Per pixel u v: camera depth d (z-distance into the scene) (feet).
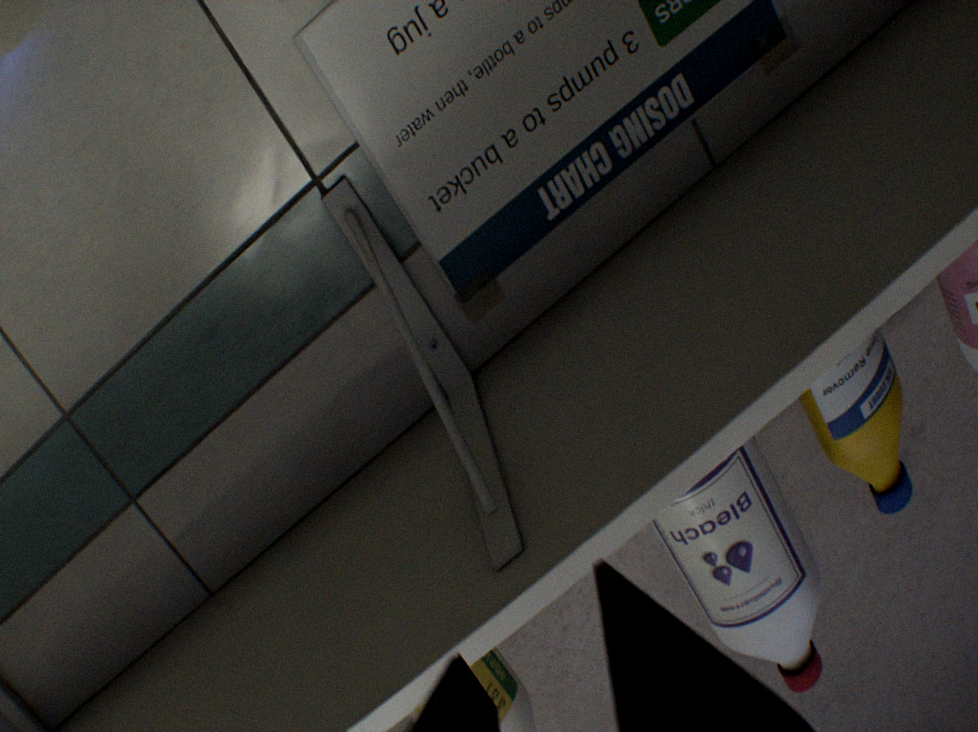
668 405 2.391
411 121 2.658
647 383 2.482
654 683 0.391
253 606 2.905
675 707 0.371
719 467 2.503
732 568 2.631
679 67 2.721
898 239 2.250
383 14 2.550
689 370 2.419
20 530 2.885
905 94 2.539
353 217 2.688
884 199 2.357
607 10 2.636
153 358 2.771
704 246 2.670
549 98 2.695
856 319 2.203
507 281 2.865
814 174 2.573
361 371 2.886
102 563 2.966
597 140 2.757
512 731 2.764
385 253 2.764
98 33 2.449
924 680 3.758
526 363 2.830
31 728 3.085
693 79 2.739
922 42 2.625
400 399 2.936
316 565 2.843
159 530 2.963
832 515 3.383
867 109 2.599
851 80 2.717
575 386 2.642
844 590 3.512
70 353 2.726
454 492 2.675
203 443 2.883
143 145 2.568
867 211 2.369
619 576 0.472
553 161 2.758
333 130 2.637
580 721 3.510
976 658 3.777
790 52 2.759
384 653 2.455
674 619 0.416
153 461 2.877
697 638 0.395
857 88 2.679
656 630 0.418
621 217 2.853
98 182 2.579
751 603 2.684
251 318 2.779
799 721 0.321
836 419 2.754
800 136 2.705
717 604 2.715
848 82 2.720
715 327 2.455
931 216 2.227
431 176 2.718
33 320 2.675
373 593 2.620
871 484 2.945
